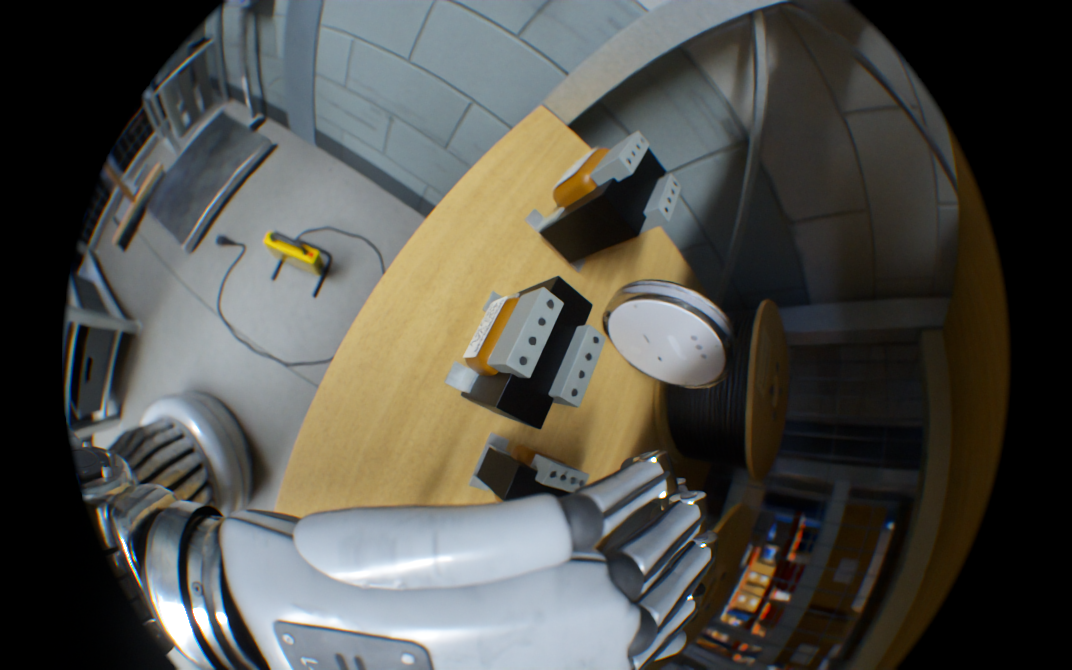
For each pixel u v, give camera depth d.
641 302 0.308
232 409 0.616
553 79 0.379
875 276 0.325
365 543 0.051
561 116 0.368
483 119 0.519
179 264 0.446
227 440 0.508
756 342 0.331
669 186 0.274
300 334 0.772
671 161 0.450
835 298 0.461
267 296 0.697
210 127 0.342
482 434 0.308
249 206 0.612
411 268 0.268
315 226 0.778
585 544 0.062
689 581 0.079
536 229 0.343
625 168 0.236
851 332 0.397
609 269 0.414
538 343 0.212
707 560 0.091
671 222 0.592
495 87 0.428
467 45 0.334
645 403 0.455
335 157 0.778
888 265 0.277
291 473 0.199
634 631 0.053
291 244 0.556
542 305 0.214
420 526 0.057
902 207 0.164
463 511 0.063
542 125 0.355
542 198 0.353
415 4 0.228
